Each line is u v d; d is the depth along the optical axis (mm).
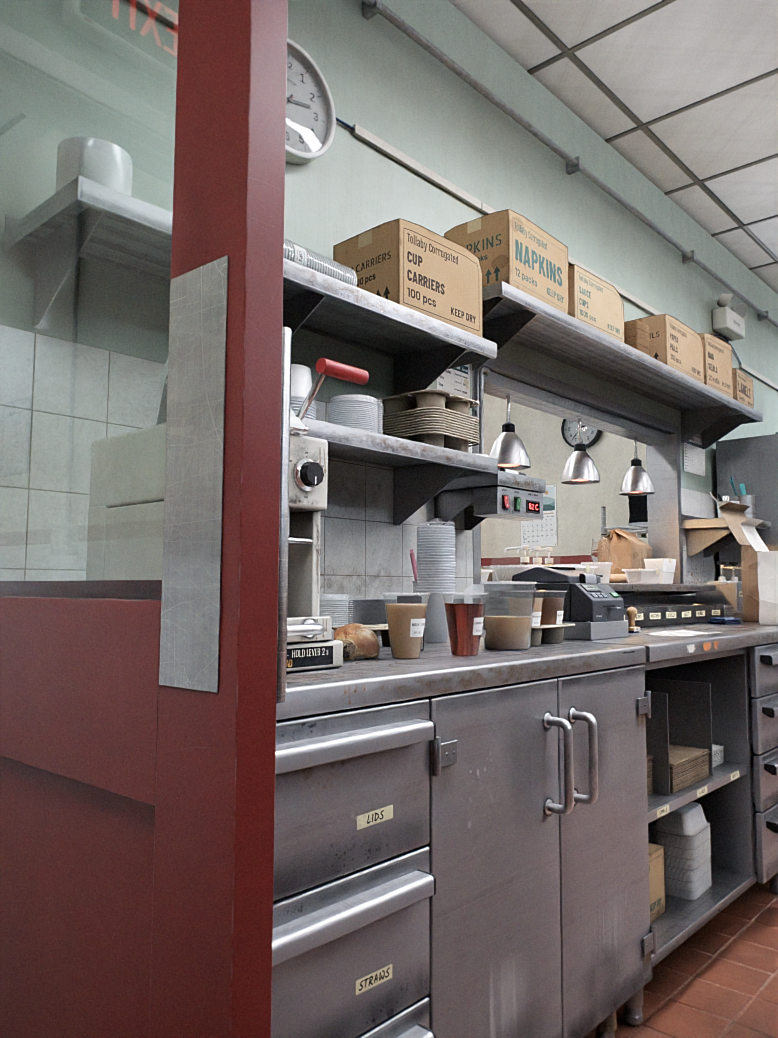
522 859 1406
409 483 2203
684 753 2176
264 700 610
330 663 1261
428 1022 1199
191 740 623
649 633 2311
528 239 2353
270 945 602
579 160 3068
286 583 702
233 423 615
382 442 1781
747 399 3799
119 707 695
